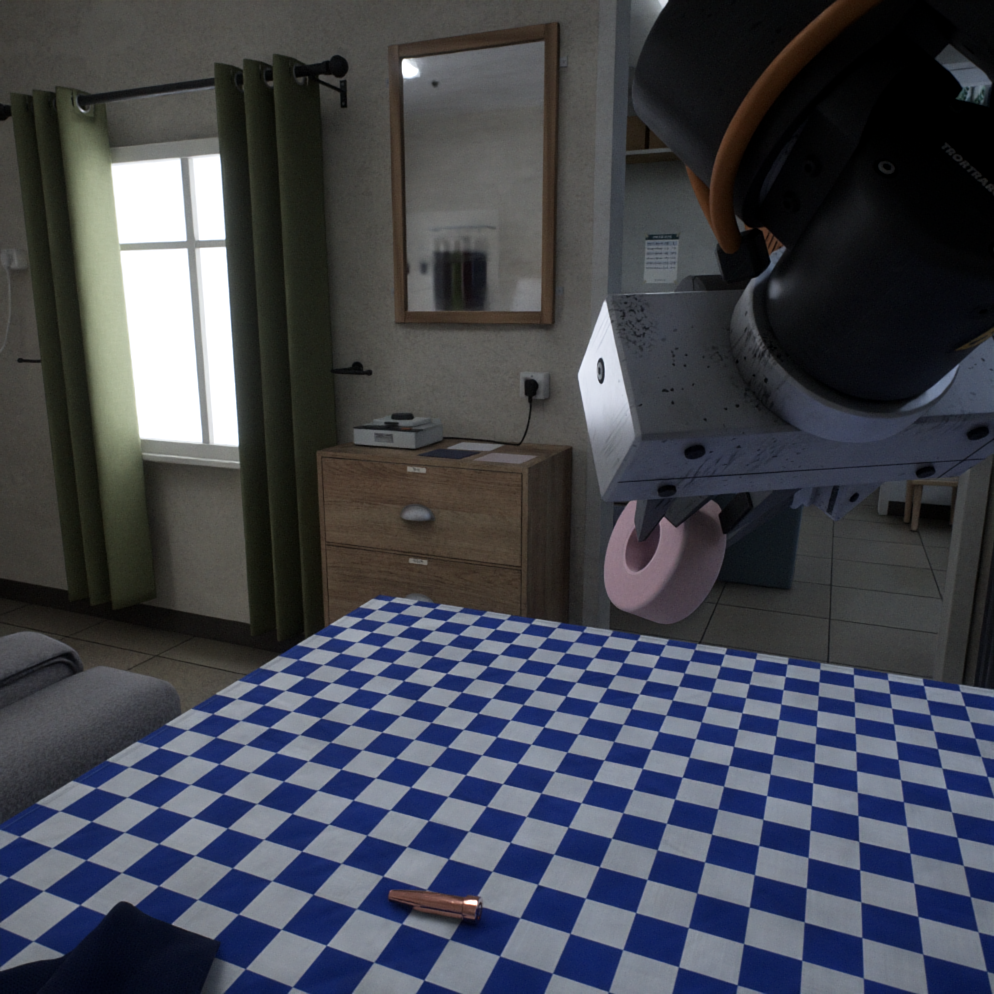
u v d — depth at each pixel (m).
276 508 2.470
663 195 5.004
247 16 2.421
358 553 2.213
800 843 0.664
